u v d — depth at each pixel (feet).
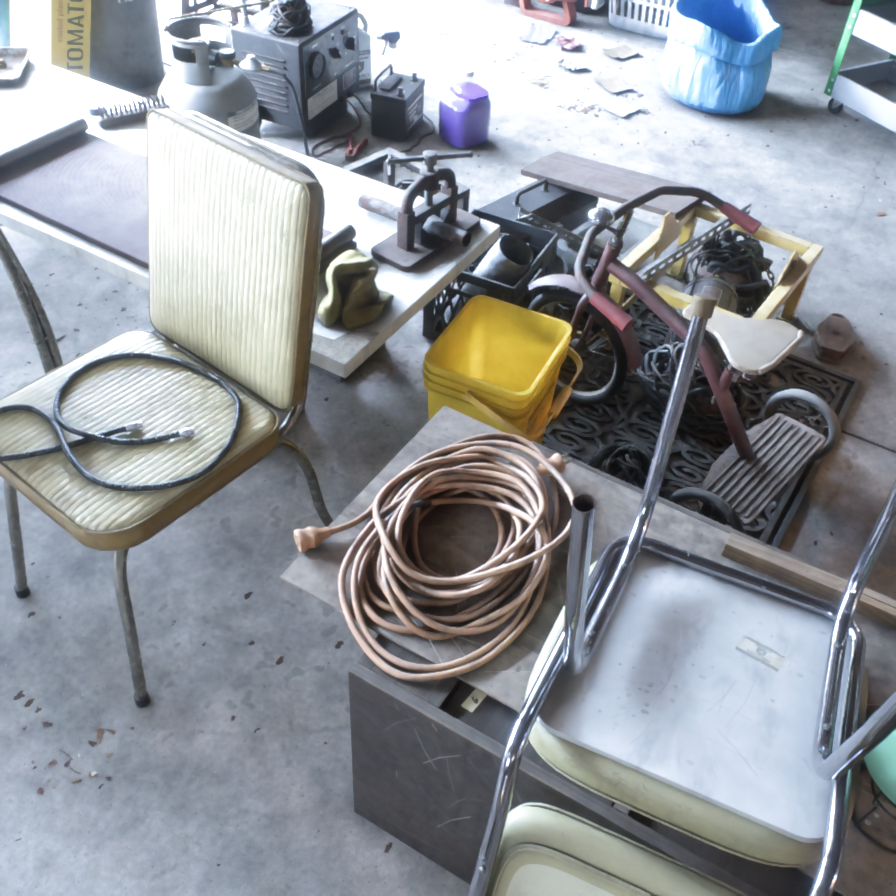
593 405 7.916
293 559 6.623
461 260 6.777
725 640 4.228
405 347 8.389
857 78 12.339
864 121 12.239
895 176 11.196
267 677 5.942
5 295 8.625
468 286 8.119
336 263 6.104
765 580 4.496
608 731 3.725
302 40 10.234
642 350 8.482
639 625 4.242
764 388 8.244
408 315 6.377
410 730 4.377
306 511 6.948
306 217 4.847
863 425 7.962
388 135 11.184
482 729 4.217
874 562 4.136
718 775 3.612
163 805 5.322
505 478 5.056
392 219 6.996
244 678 5.928
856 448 7.752
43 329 7.133
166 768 5.479
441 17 14.020
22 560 6.056
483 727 4.224
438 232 6.757
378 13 14.031
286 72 10.426
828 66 13.487
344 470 7.267
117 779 5.417
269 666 5.999
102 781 5.403
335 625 6.247
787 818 3.488
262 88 10.677
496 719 4.256
